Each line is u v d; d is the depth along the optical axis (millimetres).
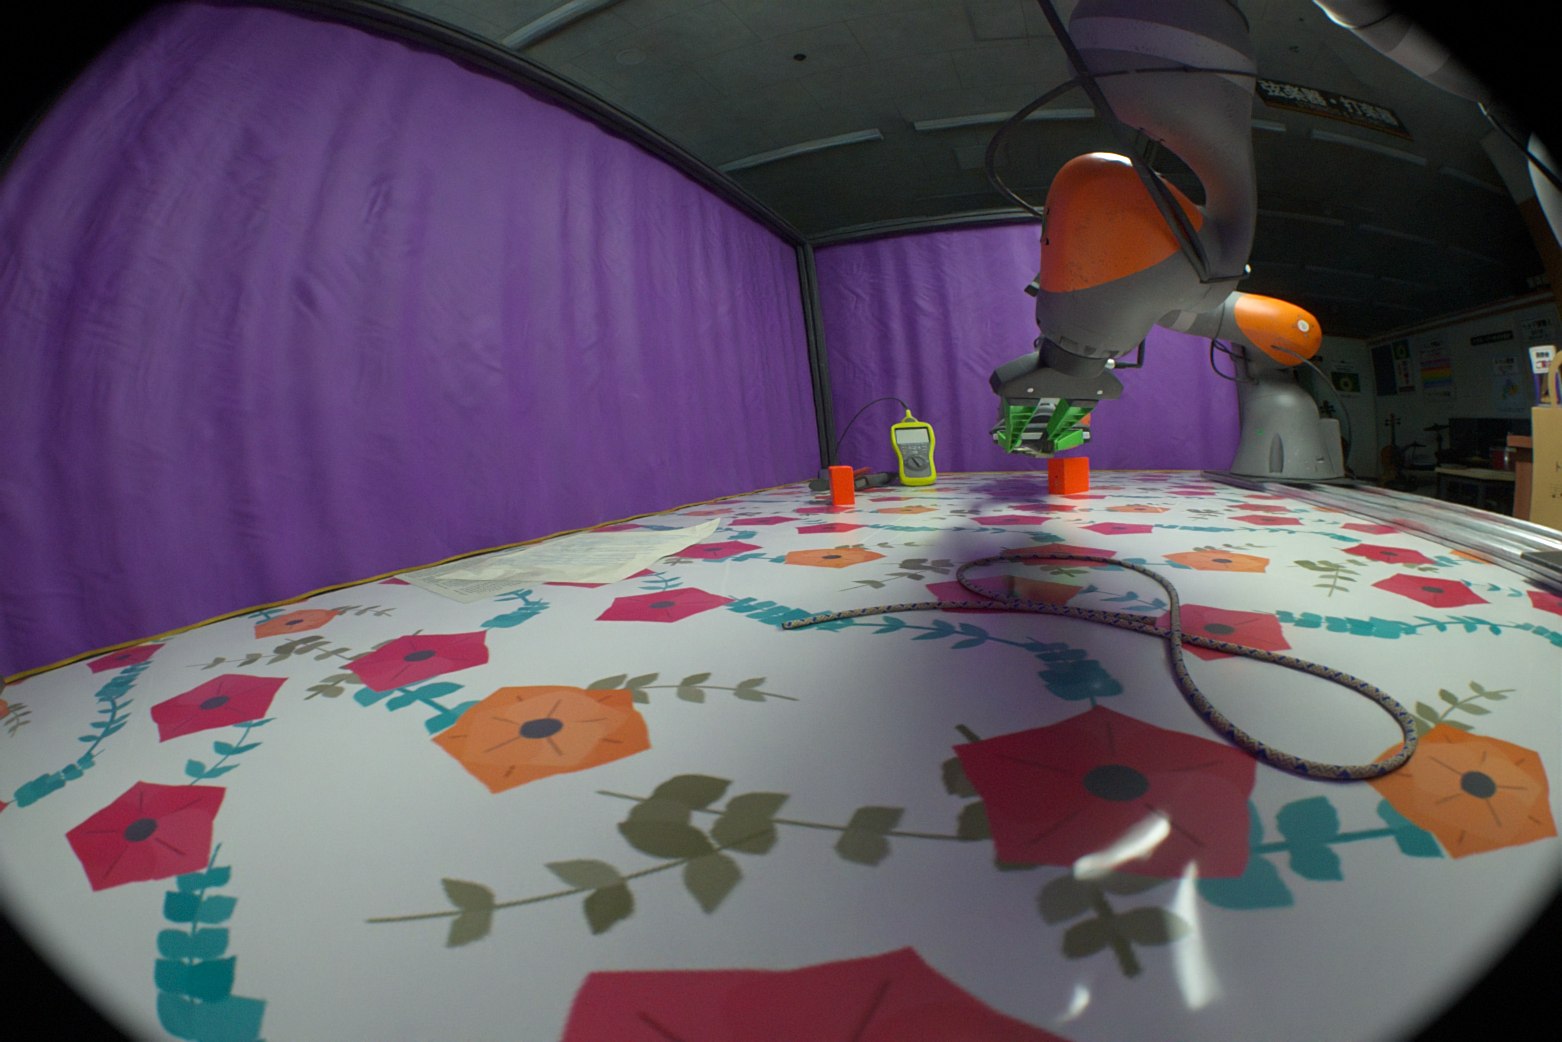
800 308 1528
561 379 718
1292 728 113
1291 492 595
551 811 126
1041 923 71
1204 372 1146
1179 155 214
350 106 298
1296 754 100
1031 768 133
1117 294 299
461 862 98
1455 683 87
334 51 212
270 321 342
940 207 3986
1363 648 145
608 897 91
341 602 383
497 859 101
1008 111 2200
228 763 119
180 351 263
